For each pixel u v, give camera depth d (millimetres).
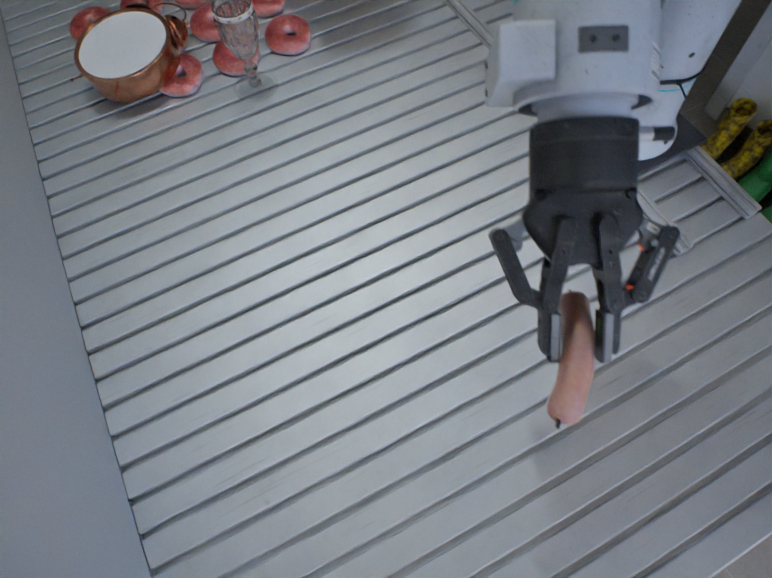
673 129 372
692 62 672
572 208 380
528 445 651
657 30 343
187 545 612
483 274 760
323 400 686
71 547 475
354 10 1033
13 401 495
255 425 673
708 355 694
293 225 809
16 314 579
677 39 642
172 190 859
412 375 696
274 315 742
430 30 999
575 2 330
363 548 616
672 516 608
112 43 904
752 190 1772
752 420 653
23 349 559
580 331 402
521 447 650
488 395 693
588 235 382
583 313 413
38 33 1044
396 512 621
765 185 1770
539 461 642
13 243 654
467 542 604
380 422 670
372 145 875
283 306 747
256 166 863
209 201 835
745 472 626
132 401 692
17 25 1057
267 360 715
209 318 743
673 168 834
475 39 984
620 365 692
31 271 669
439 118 898
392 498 628
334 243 806
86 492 548
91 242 808
